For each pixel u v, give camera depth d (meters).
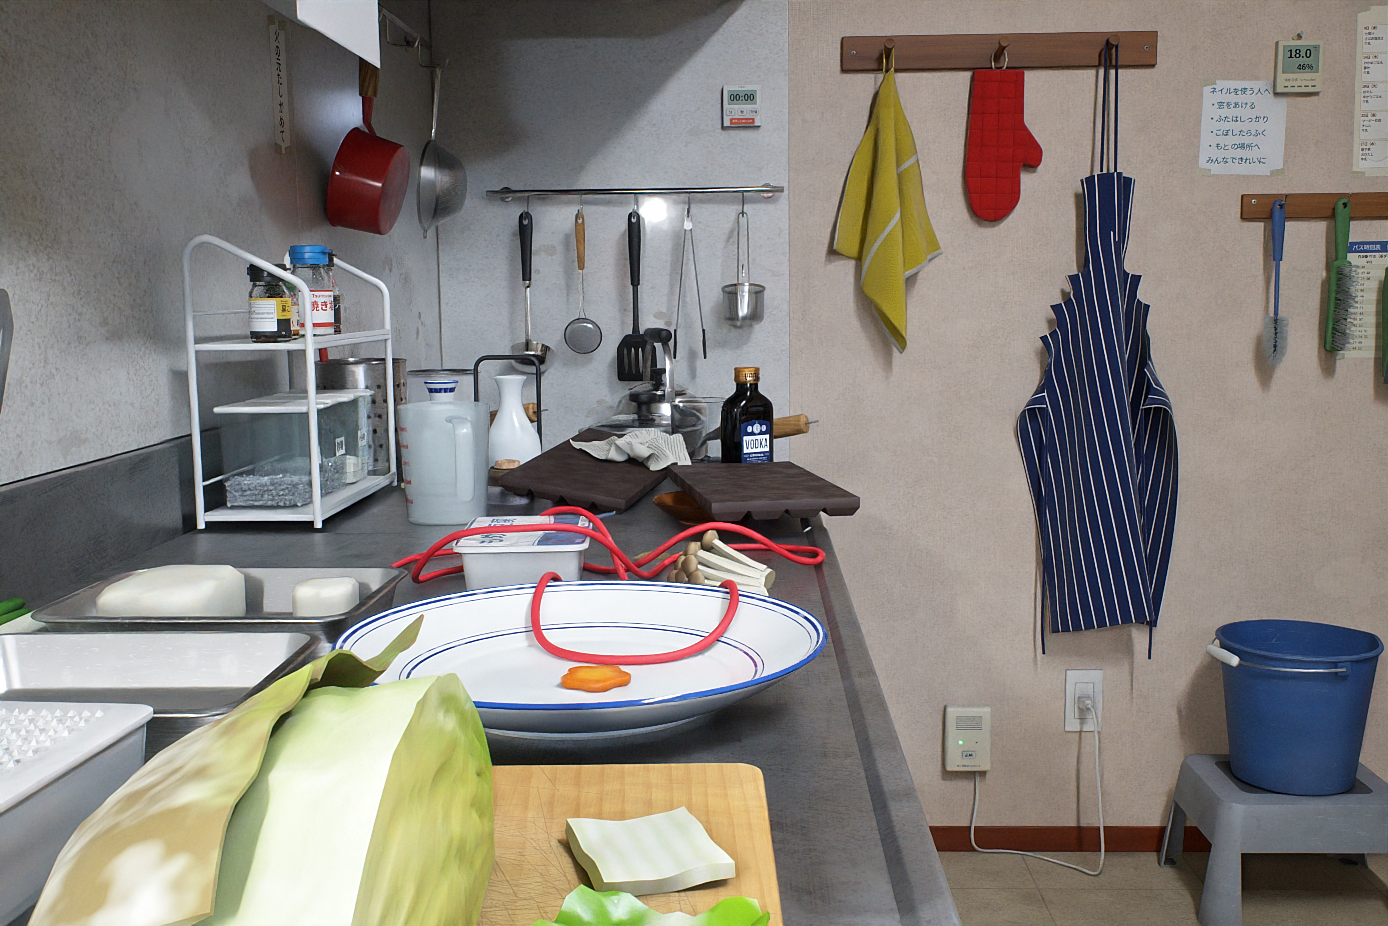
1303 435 2.518
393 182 1.864
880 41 2.441
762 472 1.446
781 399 2.538
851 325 2.521
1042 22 2.441
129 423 1.257
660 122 2.482
